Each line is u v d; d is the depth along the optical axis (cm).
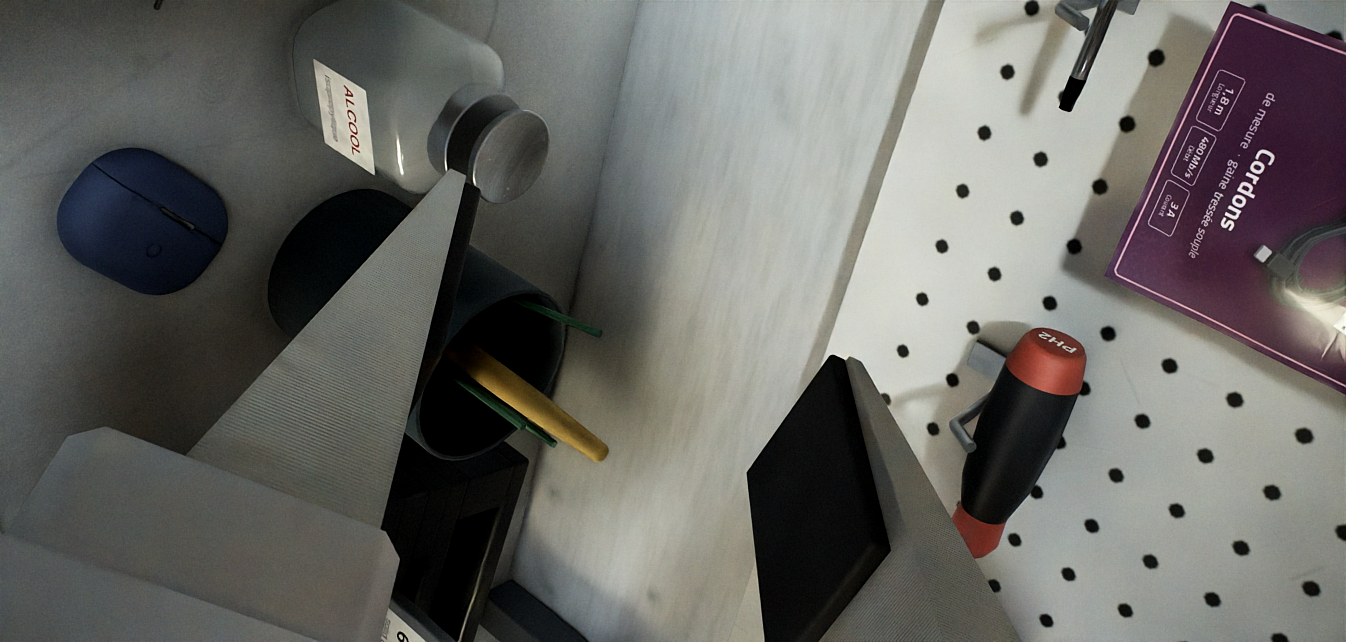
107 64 46.2
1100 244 51.9
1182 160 45.7
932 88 54.8
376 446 9.1
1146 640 54.7
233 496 7.4
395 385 9.8
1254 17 43.5
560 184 67.5
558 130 65.4
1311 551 49.7
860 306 59.5
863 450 13.3
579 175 68.3
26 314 48.6
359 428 9.1
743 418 68.1
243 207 53.4
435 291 11.2
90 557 6.6
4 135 44.8
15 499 52.3
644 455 73.2
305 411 9.0
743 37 62.5
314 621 7.0
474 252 54.9
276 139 53.0
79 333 50.7
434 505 60.4
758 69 62.4
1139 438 52.8
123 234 47.2
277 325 57.5
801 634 12.5
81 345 51.0
